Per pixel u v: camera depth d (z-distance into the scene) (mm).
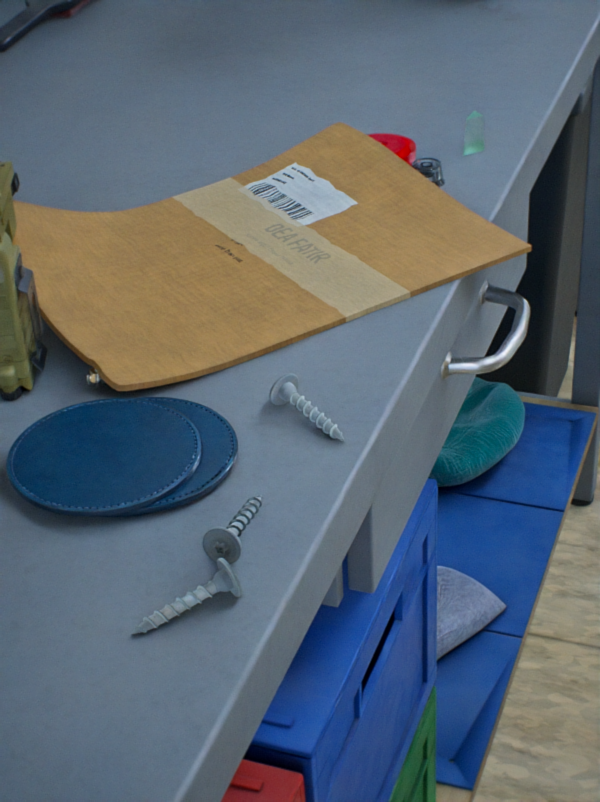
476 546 1754
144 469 719
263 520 696
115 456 730
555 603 1933
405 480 960
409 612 1123
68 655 624
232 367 814
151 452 731
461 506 1821
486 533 1774
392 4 1324
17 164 1063
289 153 1029
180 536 689
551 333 2115
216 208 976
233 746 605
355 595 1019
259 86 1170
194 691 602
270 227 948
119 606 649
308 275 891
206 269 904
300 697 939
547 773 1688
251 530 690
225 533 661
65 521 703
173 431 746
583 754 1710
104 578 666
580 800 1653
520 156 1032
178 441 738
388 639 1072
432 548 1149
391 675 1096
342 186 984
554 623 1900
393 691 1112
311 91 1155
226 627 634
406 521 981
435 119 1096
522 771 1693
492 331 1171
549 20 1268
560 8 1293
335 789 985
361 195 974
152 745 578
